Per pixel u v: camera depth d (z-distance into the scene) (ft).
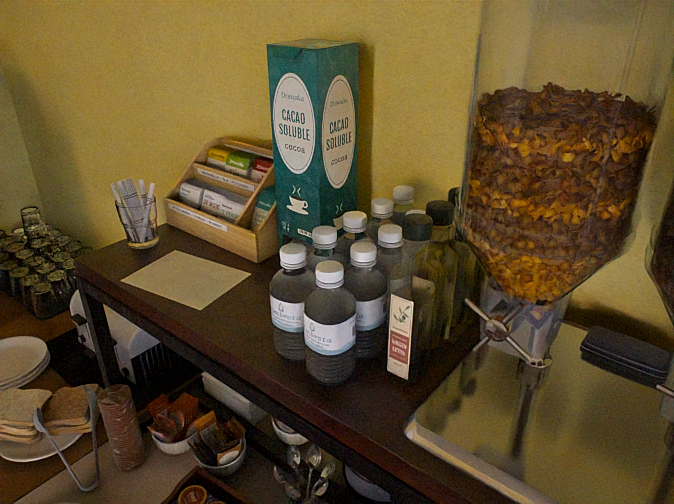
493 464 1.735
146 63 4.249
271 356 2.324
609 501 1.611
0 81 6.116
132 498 3.421
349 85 2.677
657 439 1.821
